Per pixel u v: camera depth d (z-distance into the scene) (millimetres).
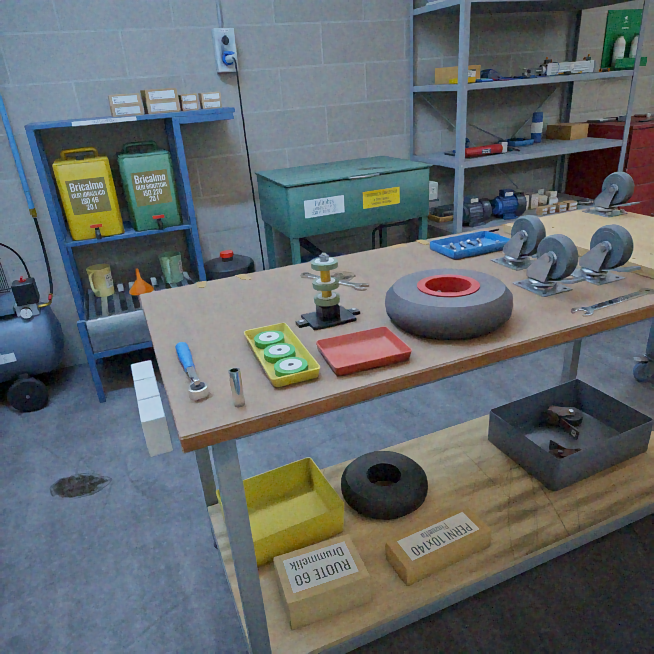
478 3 2581
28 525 1848
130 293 2675
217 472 915
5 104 2396
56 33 2373
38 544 1765
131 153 2480
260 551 1374
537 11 3172
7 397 2464
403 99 3110
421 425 2219
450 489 1612
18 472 2118
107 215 2431
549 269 1185
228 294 1347
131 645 1418
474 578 1325
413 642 1373
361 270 1446
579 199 3532
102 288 2655
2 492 2015
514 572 1380
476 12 2976
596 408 1858
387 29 2927
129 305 2538
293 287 1361
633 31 3543
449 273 1162
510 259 1393
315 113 2943
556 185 3753
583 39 3429
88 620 1495
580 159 3638
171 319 1224
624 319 1100
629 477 1607
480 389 2438
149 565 1655
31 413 2514
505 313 1027
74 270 2711
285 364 952
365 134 3099
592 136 3511
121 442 2254
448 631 1393
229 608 1499
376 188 2569
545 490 1582
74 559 1697
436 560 1329
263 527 1519
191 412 863
